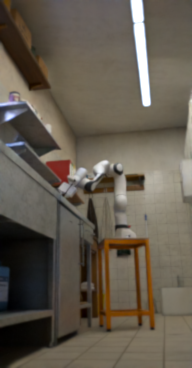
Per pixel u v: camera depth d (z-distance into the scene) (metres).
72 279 2.464
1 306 1.906
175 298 4.273
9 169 1.541
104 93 4.526
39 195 1.904
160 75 4.175
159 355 1.670
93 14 3.234
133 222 5.158
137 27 3.295
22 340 2.063
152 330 2.723
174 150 5.396
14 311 1.928
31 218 1.758
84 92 4.493
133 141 5.567
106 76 4.170
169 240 4.985
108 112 5.009
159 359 1.573
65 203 2.401
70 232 2.512
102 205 5.325
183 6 3.167
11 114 2.876
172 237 4.991
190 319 3.650
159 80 4.274
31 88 3.686
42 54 3.759
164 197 5.192
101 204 5.333
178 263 4.866
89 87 4.386
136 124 5.390
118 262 5.016
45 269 2.171
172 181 5.247
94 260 4.344
